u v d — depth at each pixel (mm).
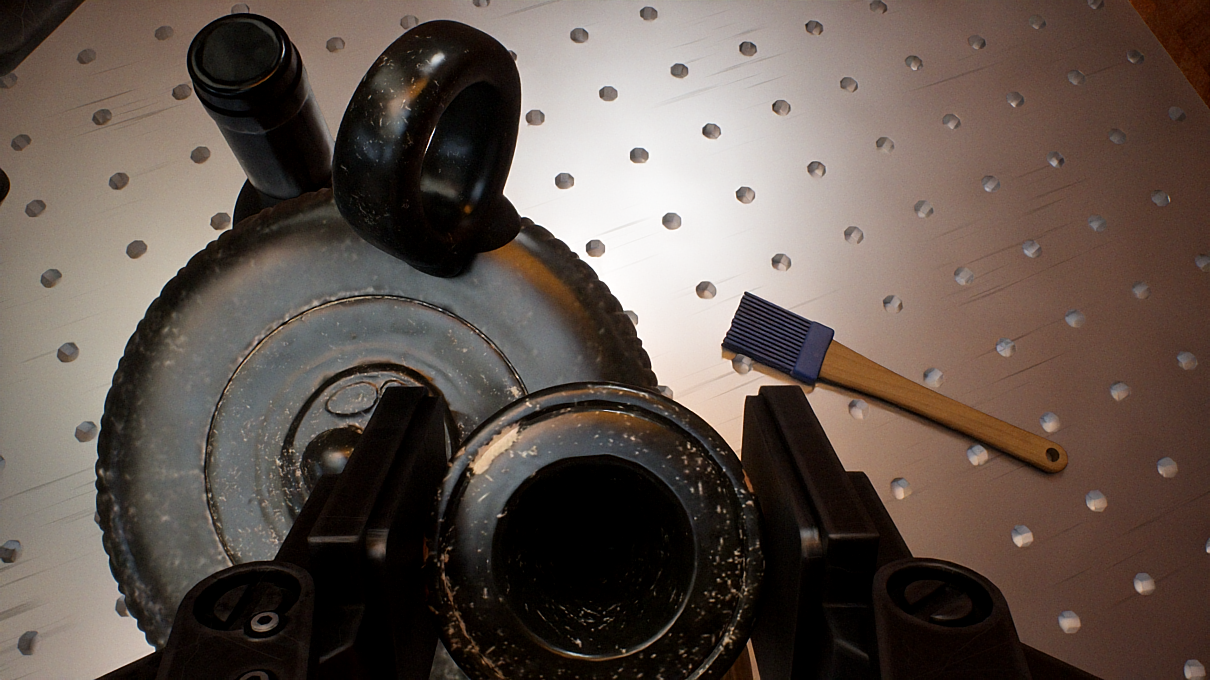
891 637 78
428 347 154
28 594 473
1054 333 554
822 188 582
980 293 561
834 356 531
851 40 625
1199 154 606
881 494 514
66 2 87
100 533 486
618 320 156
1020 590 498
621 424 107
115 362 520
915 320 553
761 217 573
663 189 576
